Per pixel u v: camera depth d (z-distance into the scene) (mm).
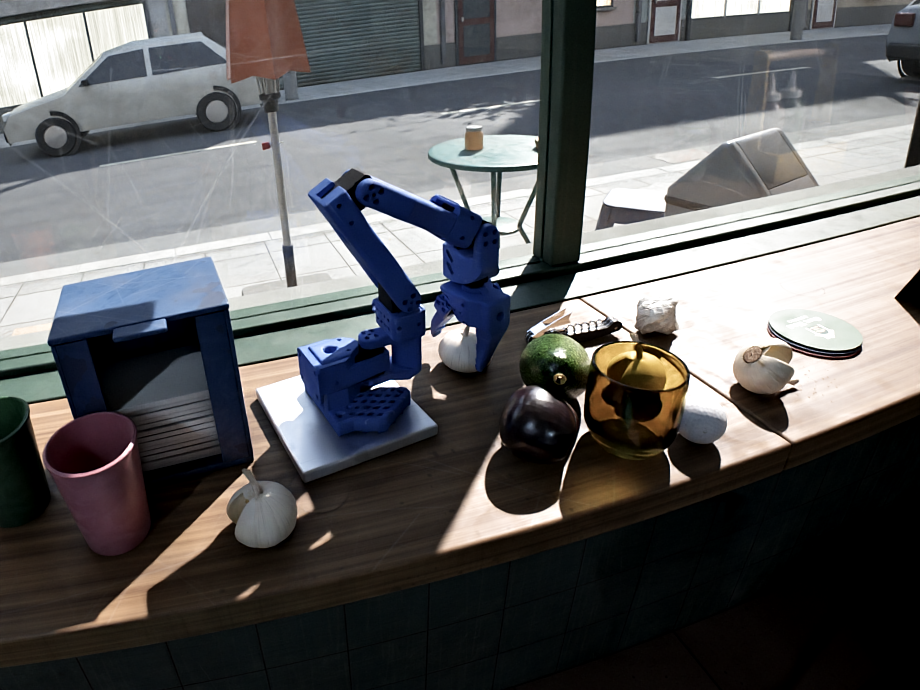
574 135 723
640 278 745
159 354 563
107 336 562
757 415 473
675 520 939
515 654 1009
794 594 1093
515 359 616
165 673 872
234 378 486
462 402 561
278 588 394
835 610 1033
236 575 408
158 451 511
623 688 1005
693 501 434
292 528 424
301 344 708
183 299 475
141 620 383
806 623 1027
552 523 413
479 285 546
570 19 668
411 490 464
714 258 766
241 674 901
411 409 542
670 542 962
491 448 496
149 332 433
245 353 705
